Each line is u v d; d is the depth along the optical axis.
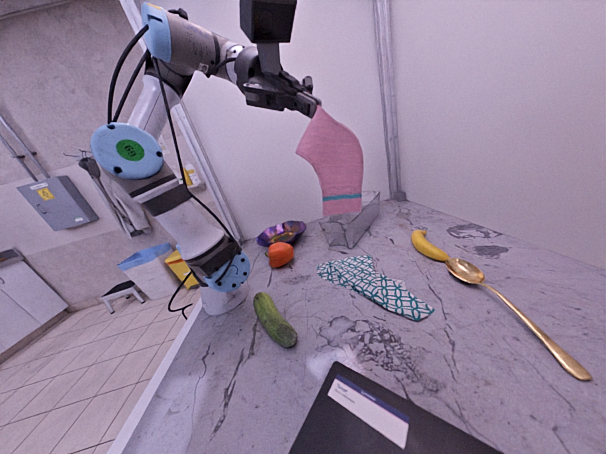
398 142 0.811
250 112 0.743
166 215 0.309
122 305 2.301
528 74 0.357
